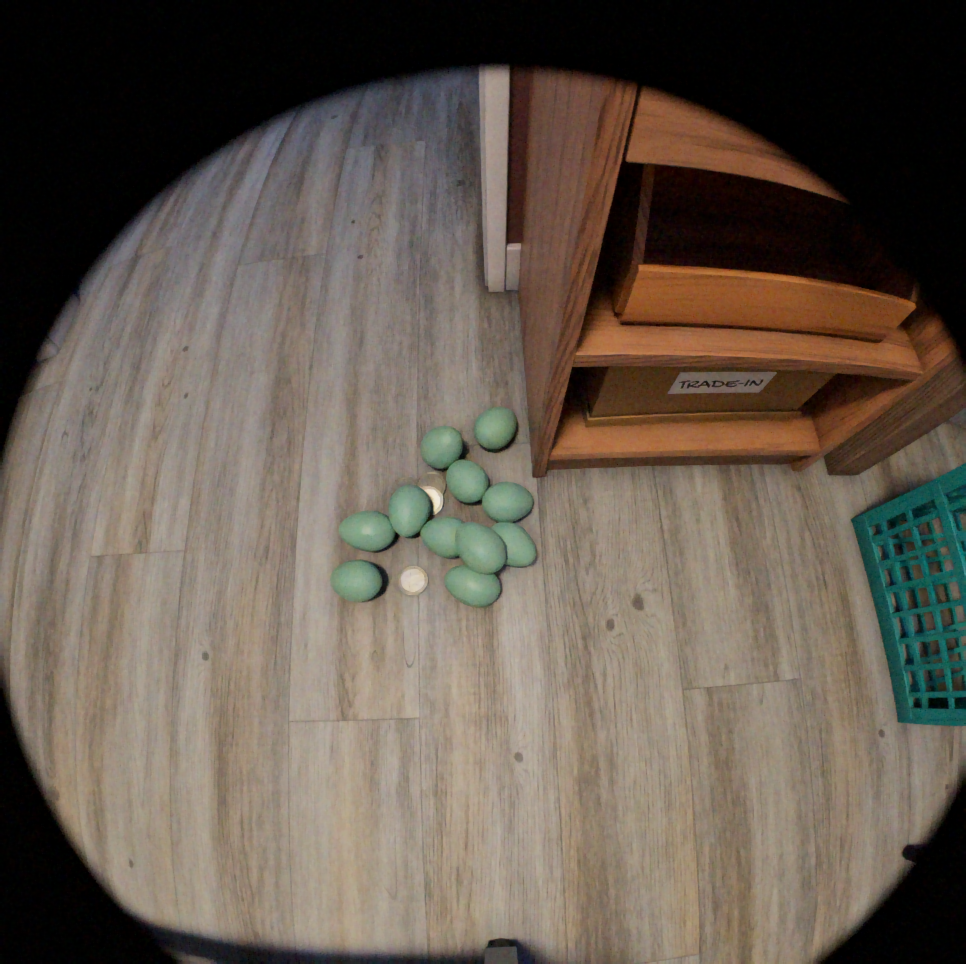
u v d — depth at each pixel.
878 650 0.617
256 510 0.661
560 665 0.612
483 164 0.540
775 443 0.610
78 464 0.680
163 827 0.554
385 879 0.547
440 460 0.630
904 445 0.571
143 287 0.772
